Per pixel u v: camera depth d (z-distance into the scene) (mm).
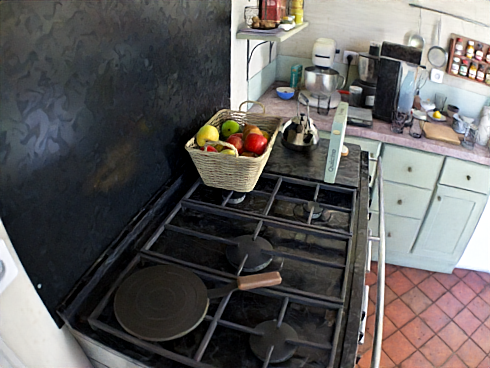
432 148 1520
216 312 672
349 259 804
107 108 700
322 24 1970
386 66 1564
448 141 1534
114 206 798
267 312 720
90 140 667
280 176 1120
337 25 1942
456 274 1908
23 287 530
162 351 584
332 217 1008
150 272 746
